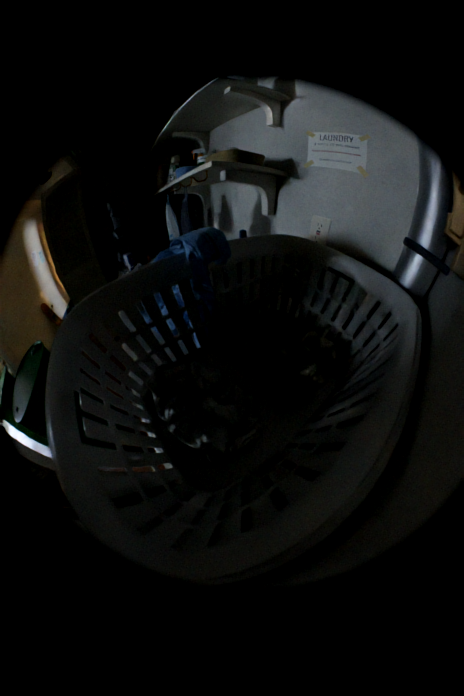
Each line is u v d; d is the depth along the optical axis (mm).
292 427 298
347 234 370
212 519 95
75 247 713
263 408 328
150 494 560
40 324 868
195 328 356
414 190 124
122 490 74
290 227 516
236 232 769
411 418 92
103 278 1104
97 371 186
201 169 280
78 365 141
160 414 257
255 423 278
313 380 319
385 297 253
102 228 907
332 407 244
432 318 166
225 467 240
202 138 409
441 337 111
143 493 97
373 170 176
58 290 1462
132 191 862
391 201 203
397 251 273
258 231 650
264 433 291
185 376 300
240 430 267
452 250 109
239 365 400
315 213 408
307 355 355
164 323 297
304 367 327
